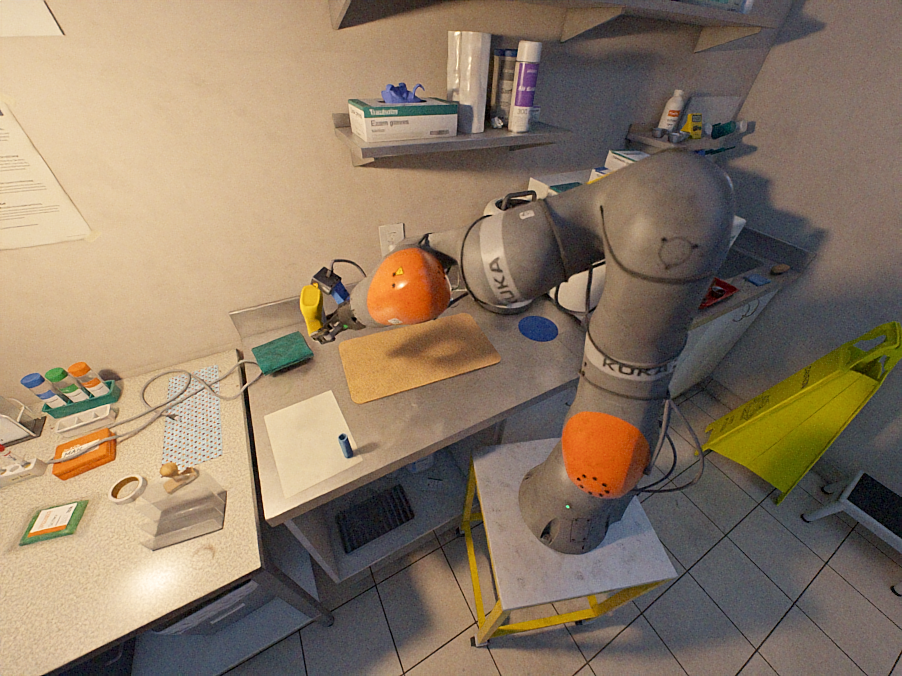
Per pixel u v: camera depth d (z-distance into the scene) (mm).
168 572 654
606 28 1065
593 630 1285
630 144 1412
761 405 1602
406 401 938
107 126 682
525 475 956
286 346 1017
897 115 1241
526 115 893
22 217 699
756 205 1698
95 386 891
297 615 1106
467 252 473
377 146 745
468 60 790
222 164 812
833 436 1389
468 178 1156
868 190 1360
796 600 1381
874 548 1539
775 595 1390
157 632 856
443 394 962
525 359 1081
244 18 684
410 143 777
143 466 807
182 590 634
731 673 1207
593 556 819
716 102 1499
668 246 328
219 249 920
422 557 1443
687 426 522
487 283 472
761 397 1663
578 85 1140
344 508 1453
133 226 800
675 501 1668
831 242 1501
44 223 721
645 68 1227
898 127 1247
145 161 742
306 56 766
